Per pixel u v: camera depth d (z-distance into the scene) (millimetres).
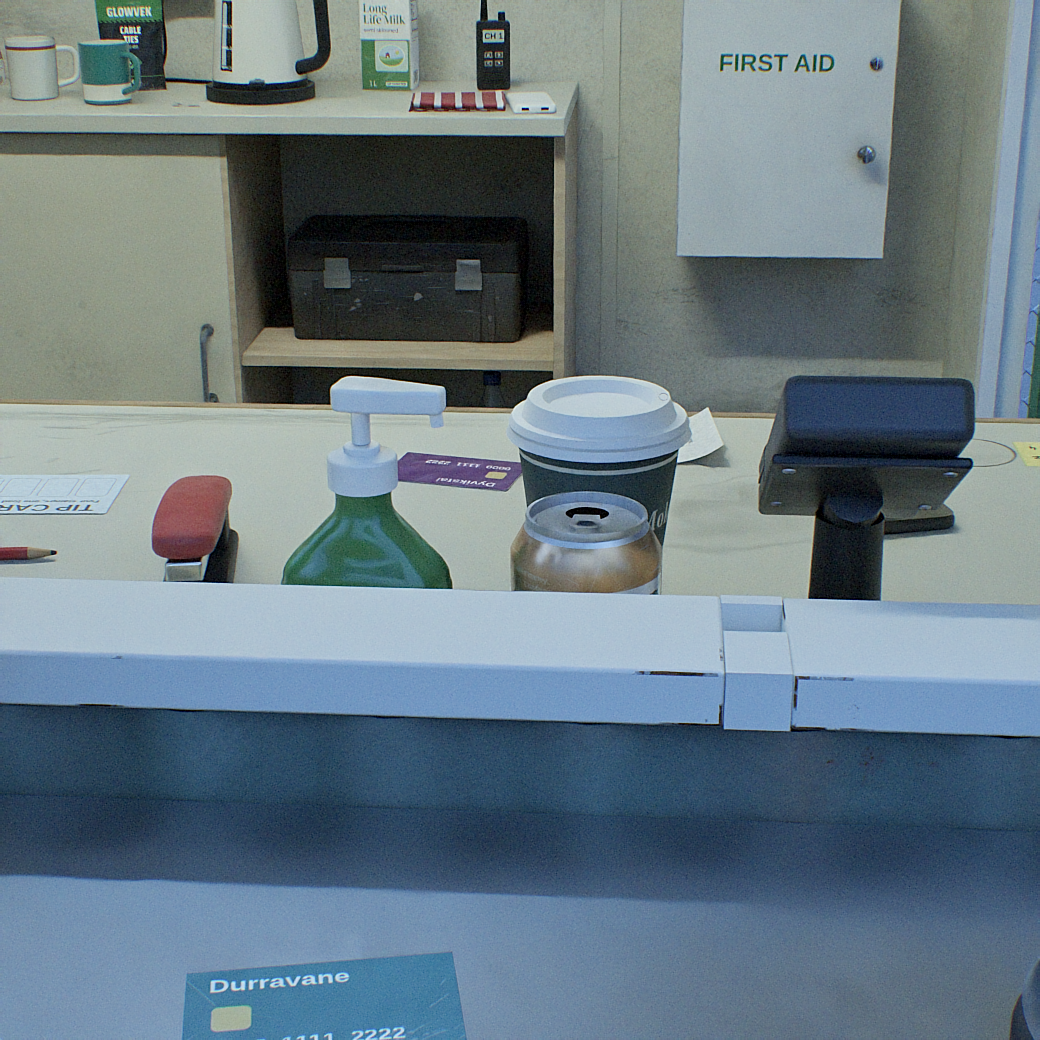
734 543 1034
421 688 650
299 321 3039
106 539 1044
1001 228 2802
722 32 2946
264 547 1031
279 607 694
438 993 557
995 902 605
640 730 660
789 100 2978
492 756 678
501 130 2755
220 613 689
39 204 2880
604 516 792
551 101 2792
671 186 3194
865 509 800
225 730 670
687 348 3301
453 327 3022
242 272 2955
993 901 606
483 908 603
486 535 1047
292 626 677
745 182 3033
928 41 3069
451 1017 546
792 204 3040
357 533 776
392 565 776
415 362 2944
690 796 677
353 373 3369
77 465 1168
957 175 3148
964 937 586
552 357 2943
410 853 636
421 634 670
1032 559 1009
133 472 1154
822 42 2939
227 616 686
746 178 3030
